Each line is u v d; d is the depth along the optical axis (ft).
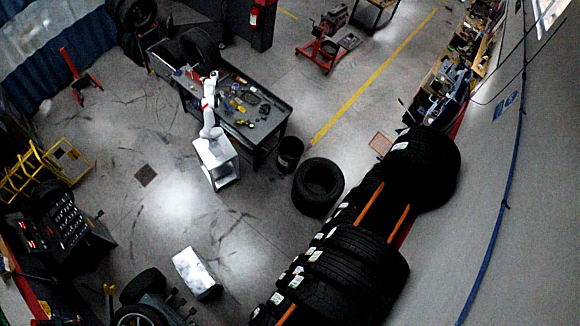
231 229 11.665
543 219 2.854
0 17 7.011
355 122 15.182
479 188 5.554
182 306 9.882
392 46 19.022
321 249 5.746
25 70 10.096
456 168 6.697
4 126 7.504
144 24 12.319
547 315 1.808
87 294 9.182
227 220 11.812
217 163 10.273
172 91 14.382
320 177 12.554
